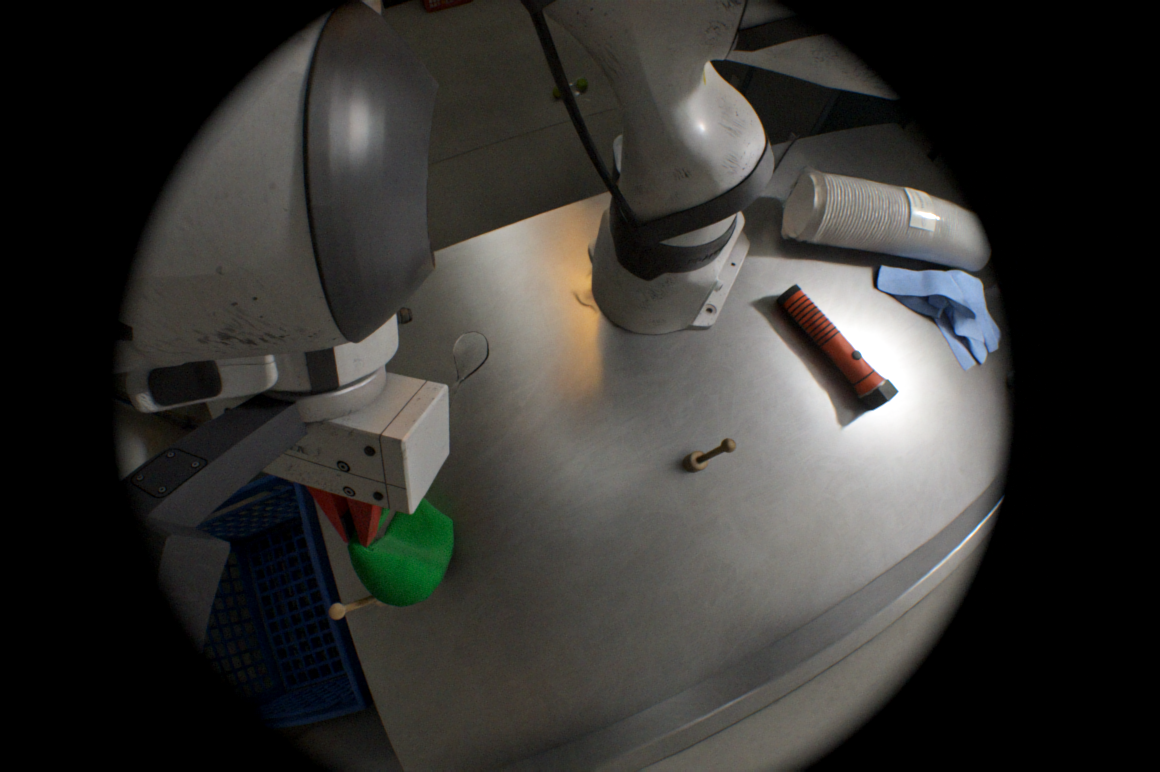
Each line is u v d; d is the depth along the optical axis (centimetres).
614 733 32.0
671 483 41.0
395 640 36.5
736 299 47.8
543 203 165.9
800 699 28.0
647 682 35.1
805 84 85.7
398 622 37.1
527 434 42.9
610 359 45.5
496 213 164.7
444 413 24.2
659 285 39.0
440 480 41.5
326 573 47.2
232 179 5.5
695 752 27.6
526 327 47.0
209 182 5.3
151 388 13.7
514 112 185.8
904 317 46.8
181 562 10.5
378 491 21.6
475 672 35.6
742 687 30.7
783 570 37.9
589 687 35.1
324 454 20.7
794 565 38.1
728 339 46.1
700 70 20.9
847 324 46.5
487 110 186.9
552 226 51.7
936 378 44.1
